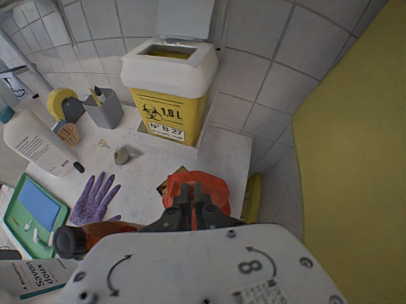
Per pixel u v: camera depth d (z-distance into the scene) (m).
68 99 0.338
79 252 0.089
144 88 0.187
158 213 0.301
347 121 0.091
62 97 0.320
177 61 0.158
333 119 0.107
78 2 0.156
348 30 0.118
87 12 0.181
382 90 0.056
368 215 0.059
